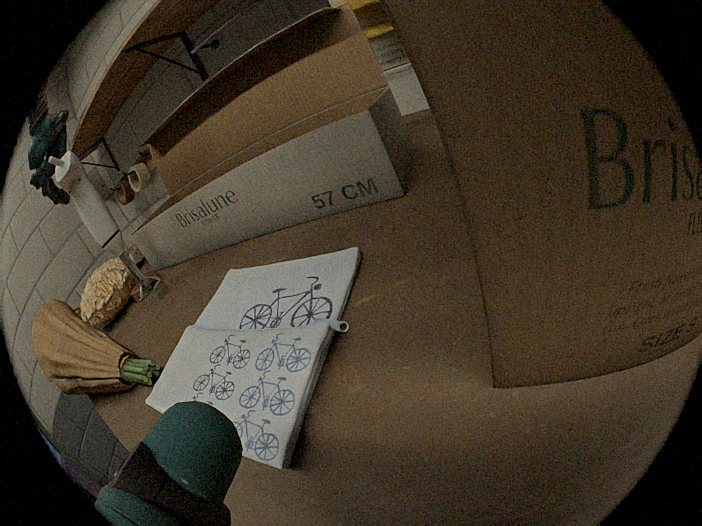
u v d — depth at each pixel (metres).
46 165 0.281
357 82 0.391
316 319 0.204
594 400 0.094
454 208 0.268
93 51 0.526
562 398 0.106
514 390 0.124
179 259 0.508
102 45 0.519
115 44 0.539
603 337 0.083
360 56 0.365
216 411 0.079
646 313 0.067
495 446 0.107
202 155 0.536
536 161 0.056
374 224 0.306
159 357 0.287
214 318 0.279
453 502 0.093
